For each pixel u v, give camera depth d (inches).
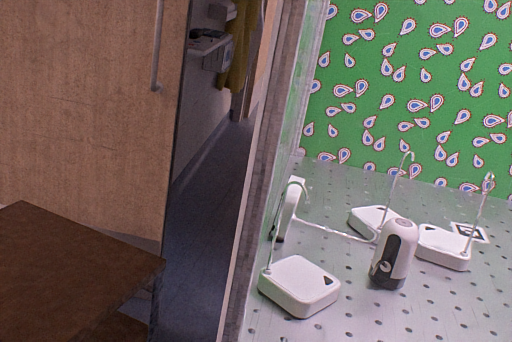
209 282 89.28
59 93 71.15
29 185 77.43
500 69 54.94
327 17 56.28
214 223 108.79
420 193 57.36
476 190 60.07
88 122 72.02
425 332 34.46
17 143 75.14
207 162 139.14
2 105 73.30
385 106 58.55
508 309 38.66
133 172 73.69
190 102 114.86
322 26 55.97
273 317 33.33
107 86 69.60
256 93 192.44
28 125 73.77
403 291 38.60
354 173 59.78
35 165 75.99
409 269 41.72
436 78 56.46
